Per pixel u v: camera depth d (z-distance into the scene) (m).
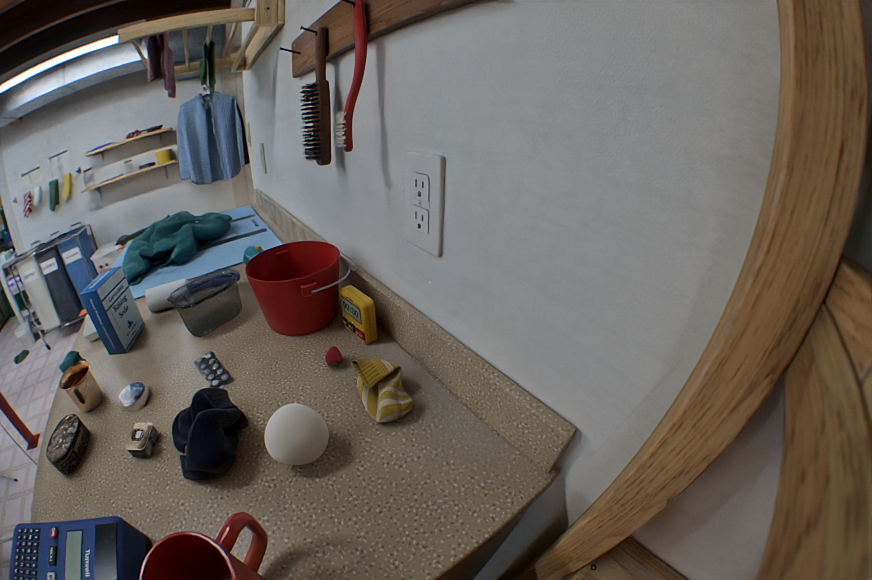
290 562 0.211
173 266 0.735
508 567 0.479
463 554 0.228
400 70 0.313
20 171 1.114
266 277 0.539
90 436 0.271
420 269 0.413
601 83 0.161
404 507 0.270
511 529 0.394
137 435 0.276
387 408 0.346
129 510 0.209
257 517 0.245
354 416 0.367
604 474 0.254
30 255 1.258
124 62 1.107
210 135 2.052
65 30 0.570
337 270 0.503
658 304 0.182
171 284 0.549
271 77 0.733
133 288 0.630
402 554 0.228
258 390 0.394
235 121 2.117
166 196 2.231
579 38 0.156
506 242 0.282
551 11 0.160
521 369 0.316
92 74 0.990
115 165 1.793
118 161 1.798
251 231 0.945
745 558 0.119
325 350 0.472
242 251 0.800
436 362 0.413
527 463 0.309
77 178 1.579
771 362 0.082
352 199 0.514
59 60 0.652
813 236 0.058
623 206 0.184
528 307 0.285
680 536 0.183
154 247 0.703
